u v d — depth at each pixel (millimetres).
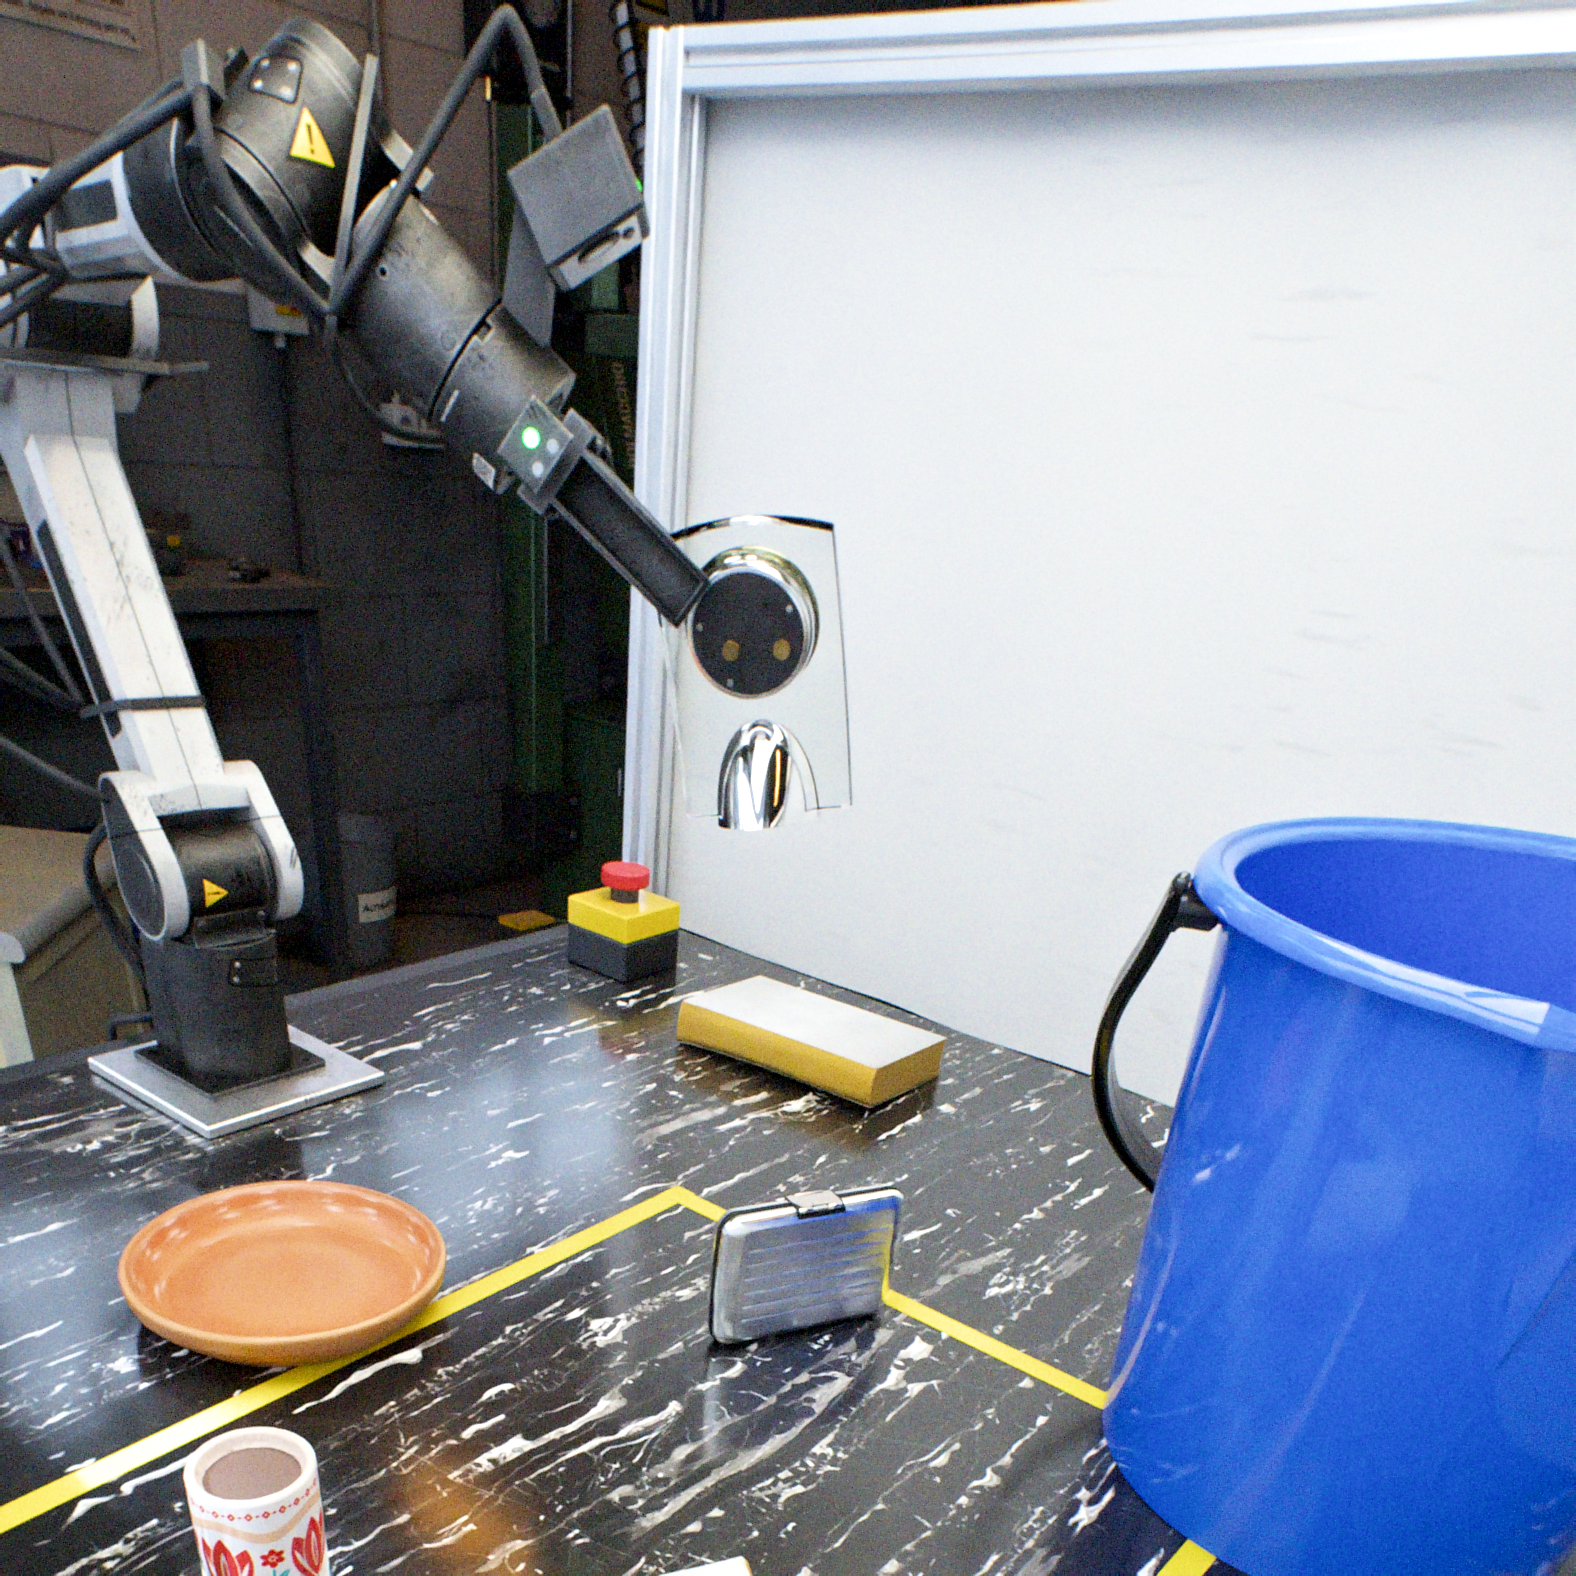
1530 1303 476
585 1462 621
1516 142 695
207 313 2886
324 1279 707
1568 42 648
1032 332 868
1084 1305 771
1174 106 777
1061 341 859
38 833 1959
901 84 831
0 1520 560
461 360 573
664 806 1191
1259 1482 571
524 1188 826
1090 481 878
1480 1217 468
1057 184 829
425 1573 555
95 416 764
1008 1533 606
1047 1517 617
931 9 3972
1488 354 734
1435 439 761
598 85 3318
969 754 1005
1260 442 815
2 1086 875
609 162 538
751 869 1172
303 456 3154
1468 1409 511
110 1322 678
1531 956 627
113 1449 601
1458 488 764
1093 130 806
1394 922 632
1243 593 851
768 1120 934
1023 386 884
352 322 574
